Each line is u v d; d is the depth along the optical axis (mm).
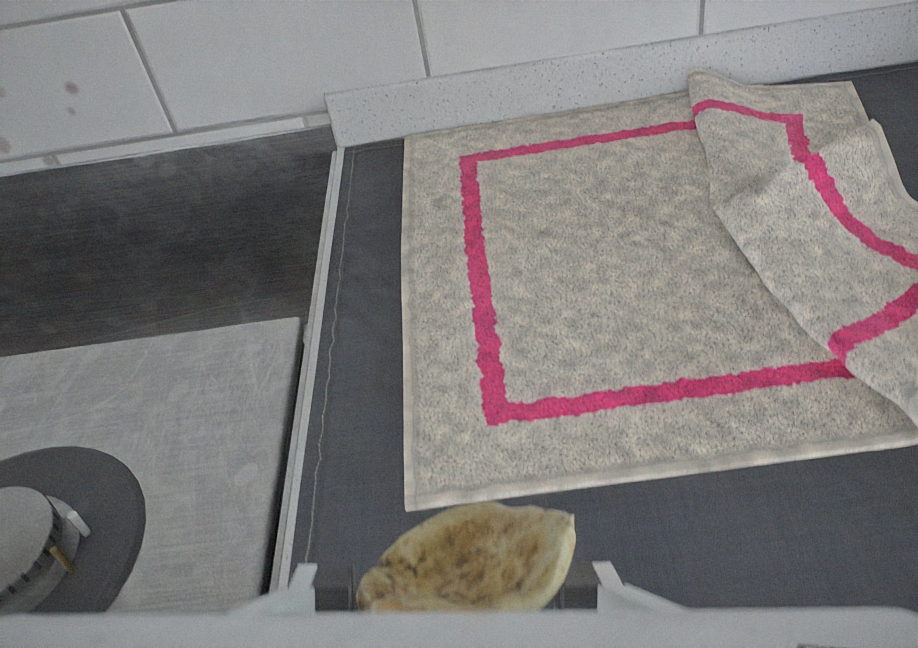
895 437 363
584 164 558
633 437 384
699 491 362
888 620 160
